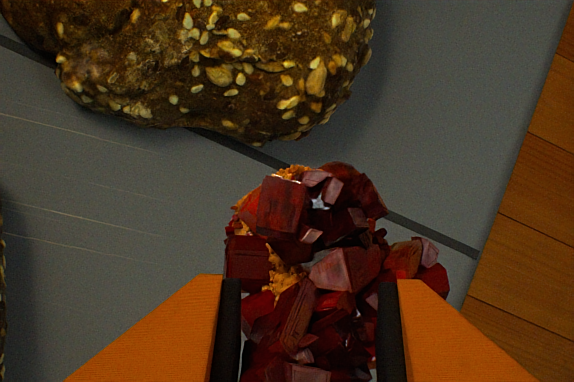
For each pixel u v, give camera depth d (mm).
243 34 375
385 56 420
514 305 1260
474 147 427
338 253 150
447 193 424
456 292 424
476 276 1250
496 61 431
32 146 389
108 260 394
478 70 429
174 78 380
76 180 392
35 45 384
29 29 379
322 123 402
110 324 393
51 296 389
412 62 423
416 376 122
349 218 151
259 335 145
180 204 400
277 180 145
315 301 147
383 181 418
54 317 389
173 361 124
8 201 386
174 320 133
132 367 122
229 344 133
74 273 391
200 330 131
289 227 145
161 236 399
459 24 427
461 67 427
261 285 155
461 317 136
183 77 380
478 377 122
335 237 151
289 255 152
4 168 386
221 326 137
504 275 1259
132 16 368
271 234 146
